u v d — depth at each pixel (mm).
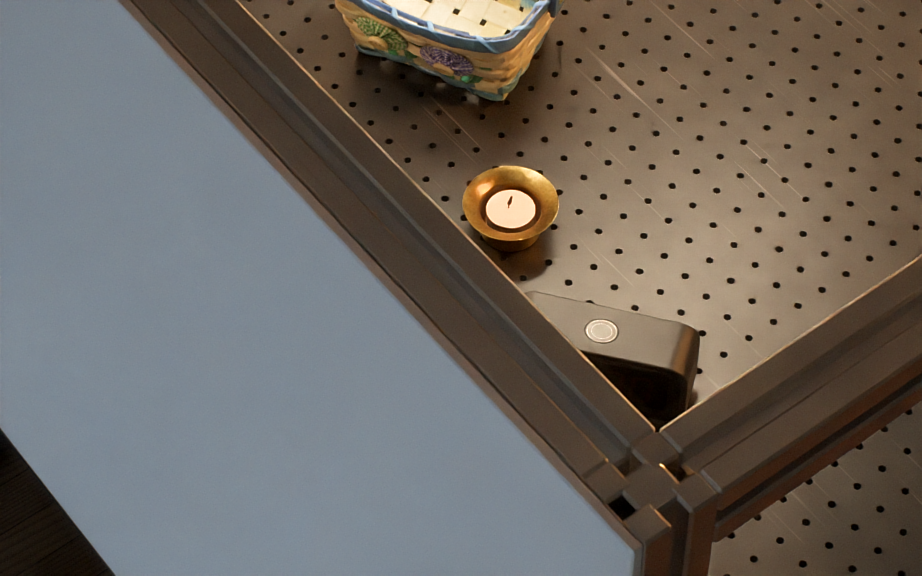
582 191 2054
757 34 2156
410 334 1094
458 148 2082
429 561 1227
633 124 2096
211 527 1540
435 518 1188
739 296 1989
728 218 2036
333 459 1271
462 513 1153
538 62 2139
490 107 2109
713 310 1981
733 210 2041
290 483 1354
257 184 1159
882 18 2167
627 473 1059
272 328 1247
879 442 1905
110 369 1550
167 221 1302
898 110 2112
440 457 1140
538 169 2068
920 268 1097
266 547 1459
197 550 1598
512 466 1072
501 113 2105
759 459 1038
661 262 2009
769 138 2086
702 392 1934
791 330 1968
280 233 1167
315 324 1190
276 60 1172
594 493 1030
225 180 1194
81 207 1423
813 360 1068
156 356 1448
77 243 1468
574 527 1049
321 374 1220
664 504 1026
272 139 1143
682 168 2068
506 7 2161
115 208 1368
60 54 1311
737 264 2008
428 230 1111
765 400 1059
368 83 2126
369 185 1134
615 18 2168
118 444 1630
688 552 1048
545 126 2096
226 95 1159
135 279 1405
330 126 1148
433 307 1086
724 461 1037
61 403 1706
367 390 1176
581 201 2047
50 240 1515
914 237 2023
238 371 1330
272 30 2163
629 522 1020
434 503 1178
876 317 1081
